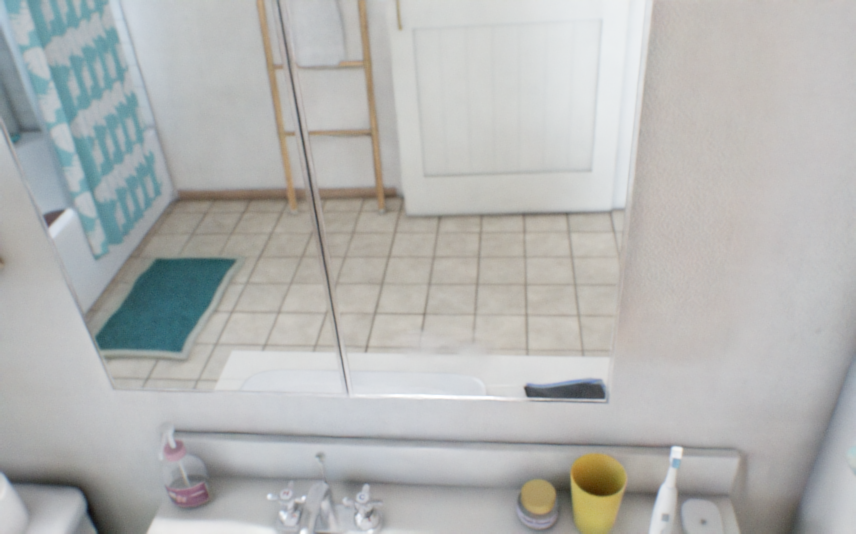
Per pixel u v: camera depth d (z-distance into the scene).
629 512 1.118
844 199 0.839
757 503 1.161
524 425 1.114
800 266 0.898
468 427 1.130
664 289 0.940
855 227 0.858
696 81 0.780
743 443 1.086
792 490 1.134
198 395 1.157
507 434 1.130
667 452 1.096
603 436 1.109
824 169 0.821
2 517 1.176
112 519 1.391
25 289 1.066
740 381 1.016
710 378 1.019
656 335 0.985
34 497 1.290
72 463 1.301
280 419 1.168
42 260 1.029
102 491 1.341
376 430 1.158
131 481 1.312
